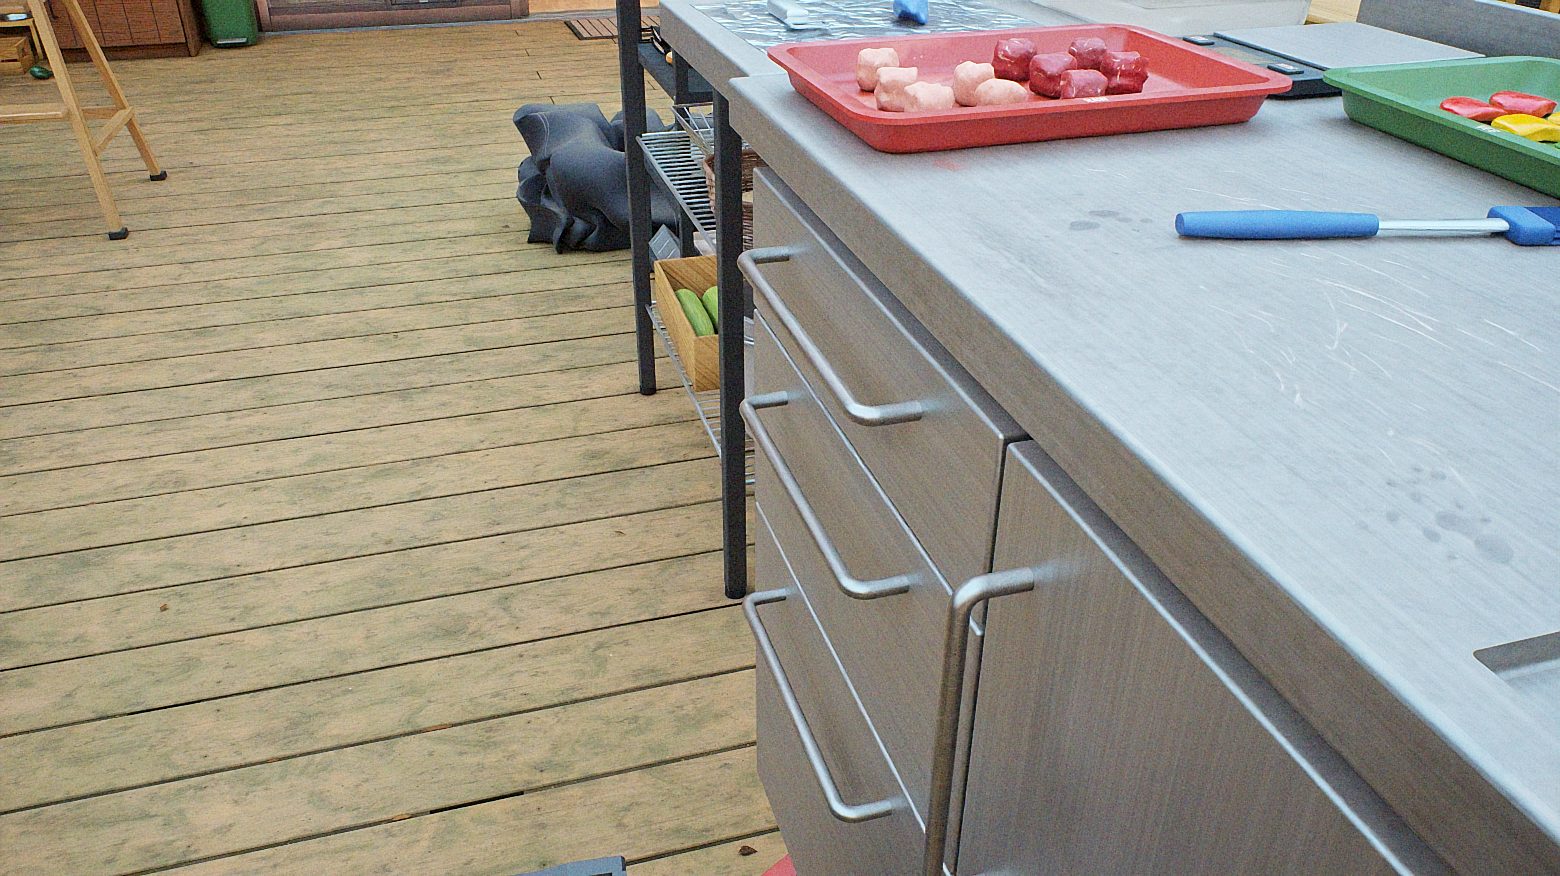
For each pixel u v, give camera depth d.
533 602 1.811
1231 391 0.485
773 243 0.931
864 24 1.151
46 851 1.398
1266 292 0.575
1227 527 0.401
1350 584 0.372
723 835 1.422
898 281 0.656
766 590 1.058
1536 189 0.707
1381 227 0.635
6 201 3.423
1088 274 0.595
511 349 2.584
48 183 3.571
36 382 2.439
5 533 1.967
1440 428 0.459
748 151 1.787
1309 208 0.683
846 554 0.860
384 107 4.355
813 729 1.028
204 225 3.257
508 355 2.558
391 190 3.521
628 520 2.007
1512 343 0.526
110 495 2.070
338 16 5.536
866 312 0.744
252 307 2.775
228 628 1.756
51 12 4.795
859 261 0.782
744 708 1.612
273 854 1.396
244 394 2.399
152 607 1.798
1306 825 0.395
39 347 2.583
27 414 2.323
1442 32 1.008
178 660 1.693
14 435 2.251
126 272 2.958
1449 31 1.001
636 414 2.331
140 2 4.898
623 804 1.464
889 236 0.660
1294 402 0.477
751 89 0.922
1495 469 0.433
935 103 0.791
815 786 1.051
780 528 1.040
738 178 1.489
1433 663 0.340
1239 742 0.425
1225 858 0.444
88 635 1.741
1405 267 0.604
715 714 1.601
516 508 2.039
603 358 2.547
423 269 2.982
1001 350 0.544
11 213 3.334
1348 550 0.388
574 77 4.767
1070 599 0.535
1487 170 0.739
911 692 0.764
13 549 1.928
